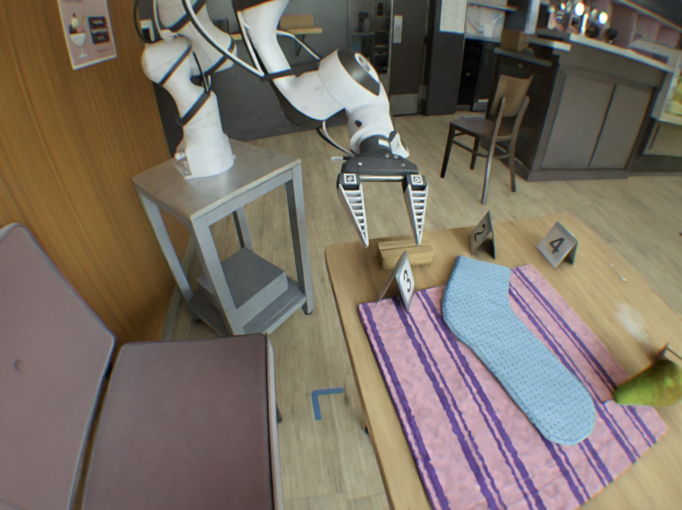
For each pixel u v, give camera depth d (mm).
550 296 461
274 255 1689
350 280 504
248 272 1222
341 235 1828
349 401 1057
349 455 903
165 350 695
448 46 3338
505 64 2434
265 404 608
